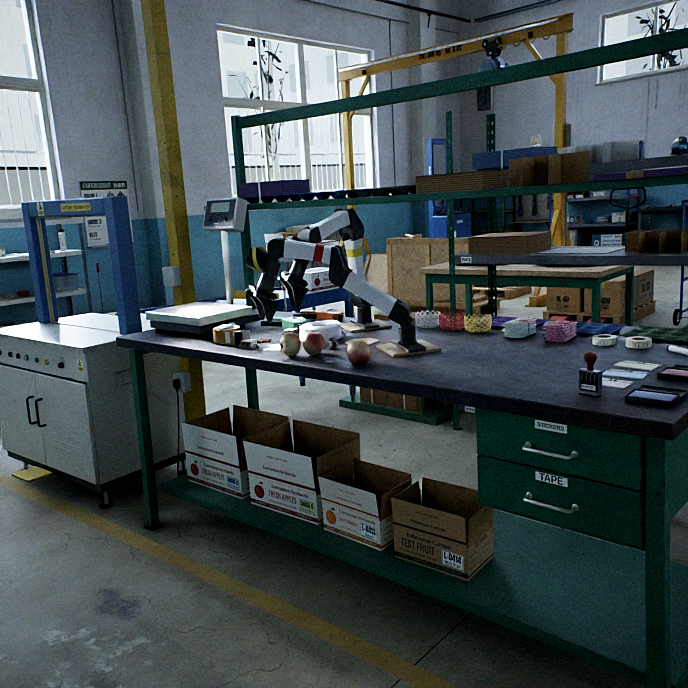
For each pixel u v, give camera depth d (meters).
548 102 13.364
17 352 3.938
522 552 2.593
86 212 3.721
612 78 12.667
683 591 2.320
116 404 3.615
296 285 2.765
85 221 8.625
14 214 8.136
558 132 8.691
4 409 4.126
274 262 2.621
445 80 2.775
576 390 1.965
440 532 2.462
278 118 3.399
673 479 1.962
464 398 2.036
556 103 8.653
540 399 1.905
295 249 2.592
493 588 2.378
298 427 3.310
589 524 1.882
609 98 12.652
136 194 9.105
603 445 1.819
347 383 2.333
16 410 4.026
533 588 2.367
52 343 3.632
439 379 2.165
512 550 2.610
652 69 12.248
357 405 4.983
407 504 2.528
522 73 2.568
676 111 12.007
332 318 3.228
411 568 2.529
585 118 12.970
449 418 4.667
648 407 1.790
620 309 7.048
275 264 2.623
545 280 5.196
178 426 3.679
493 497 2.064
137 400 3.286
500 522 2.825
